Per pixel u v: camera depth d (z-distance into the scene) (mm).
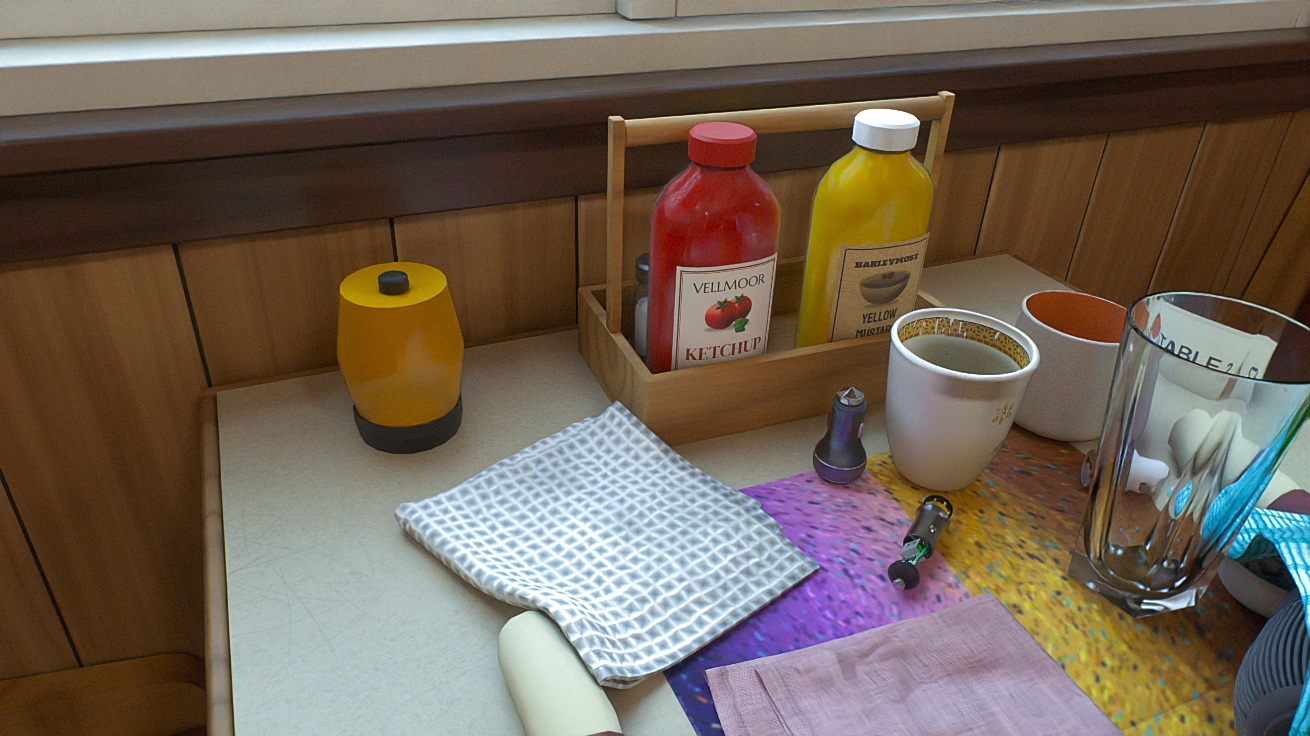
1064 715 417
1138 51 815
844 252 589
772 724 412
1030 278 845
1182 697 436
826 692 425
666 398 574
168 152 533
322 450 581
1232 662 456
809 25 720
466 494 528
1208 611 485
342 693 422
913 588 492
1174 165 981
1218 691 440
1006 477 580
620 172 557
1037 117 844
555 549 496
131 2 592
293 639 448
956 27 777
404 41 612
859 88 707
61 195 551
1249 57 871
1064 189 929
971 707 421
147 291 614
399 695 422
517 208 694
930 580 498
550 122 619
